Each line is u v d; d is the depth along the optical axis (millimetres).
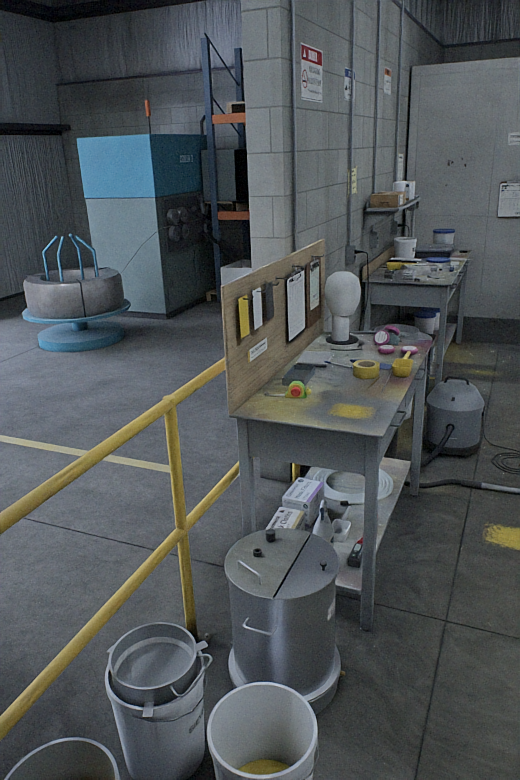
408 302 4567
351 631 2506
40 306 6095
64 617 2647
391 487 3132
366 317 4728
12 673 2369
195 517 2344
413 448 3339
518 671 2285
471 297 5932
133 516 3367
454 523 3187
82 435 4374
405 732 2066
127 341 6544
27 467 3952
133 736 1835
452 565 2871
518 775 1911
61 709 2206
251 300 2406
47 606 2716
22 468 3941
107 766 1658
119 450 4128
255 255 3214
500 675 2271
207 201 7687
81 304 6068
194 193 7556
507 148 5372
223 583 2815
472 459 3821
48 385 5367
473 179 5563
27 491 3666
